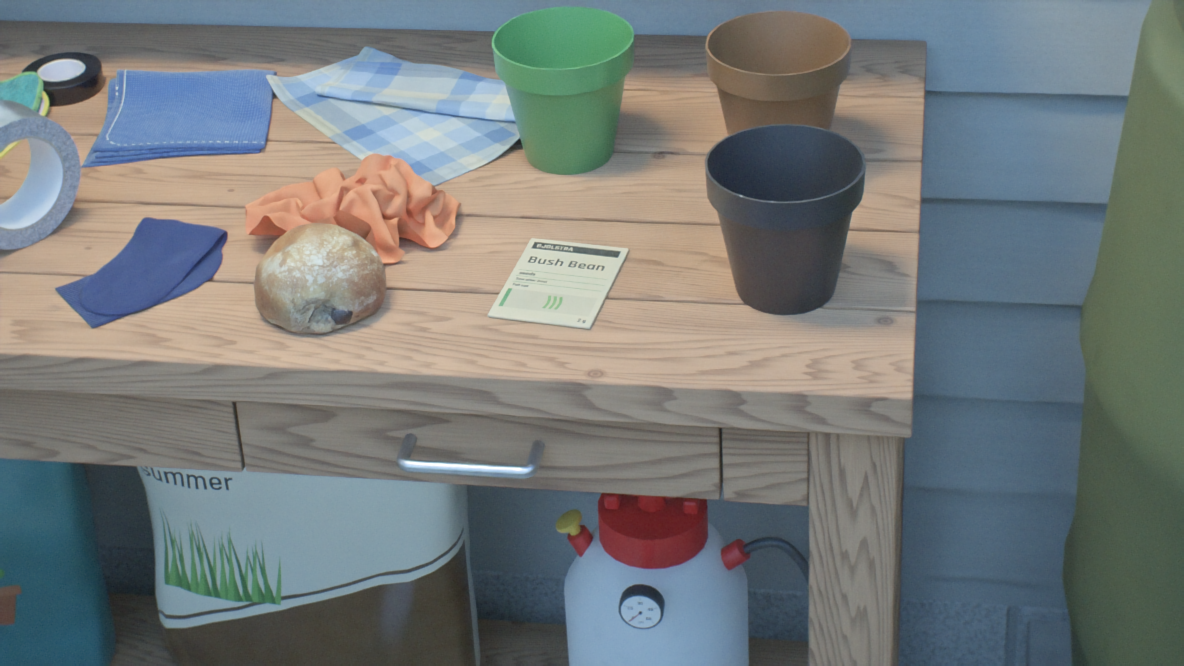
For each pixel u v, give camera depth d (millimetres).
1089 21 2043
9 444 1784
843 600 1708
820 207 1612
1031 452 2280
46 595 2353
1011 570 2353
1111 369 1687
